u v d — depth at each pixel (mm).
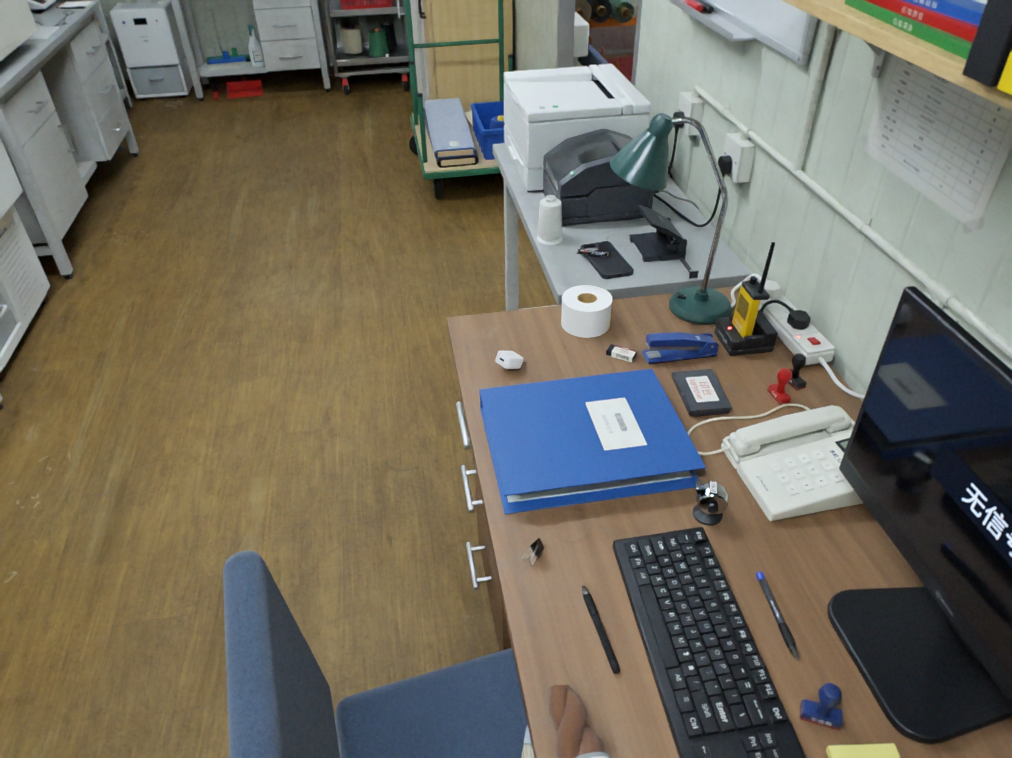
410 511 2161
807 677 937
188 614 1905
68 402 2580
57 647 1839
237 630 837
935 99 1112
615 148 1976
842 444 1195
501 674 1252
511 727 1181
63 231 3199
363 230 3537
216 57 5127
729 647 943
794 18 1433
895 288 1254
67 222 3250
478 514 1892
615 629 996
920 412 893
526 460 1186
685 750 856
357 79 5367
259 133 4563
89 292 3147
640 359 1459
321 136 4503
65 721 1692
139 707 1714
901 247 1228
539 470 1168
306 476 2279
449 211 3676
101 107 3816
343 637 1845
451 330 1550
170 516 2164
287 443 2396
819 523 1130
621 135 1963
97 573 2011
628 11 3807
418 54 4522
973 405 807
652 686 932
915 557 935
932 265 1161
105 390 2628
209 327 2923
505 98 2220
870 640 960
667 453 1192
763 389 1380
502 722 1188
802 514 1135
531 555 1094
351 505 2183
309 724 908
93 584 1984
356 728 1185
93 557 2054
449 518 2137
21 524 2152
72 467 2330
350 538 2088
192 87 5299
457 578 1975
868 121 1272
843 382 1391
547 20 3425
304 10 4827
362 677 1761
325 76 5087
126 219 3679
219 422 2482
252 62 5070
